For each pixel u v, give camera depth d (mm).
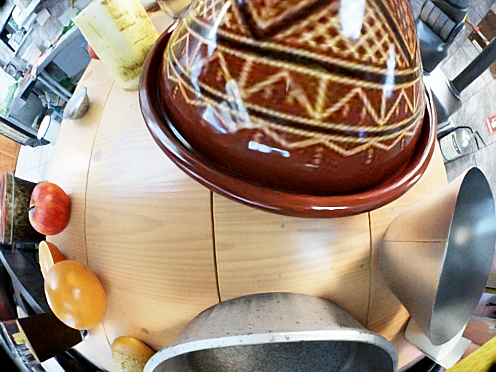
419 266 64
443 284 79
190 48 76
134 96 175
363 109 67
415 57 54
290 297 108
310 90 65
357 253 128
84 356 110
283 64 62
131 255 133
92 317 77
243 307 97
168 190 146
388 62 53
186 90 87
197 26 68
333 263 128
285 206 85
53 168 160
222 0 54
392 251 103
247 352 106
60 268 78
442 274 87
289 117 74
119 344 87
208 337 60
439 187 137
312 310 88
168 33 128
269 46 59
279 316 80
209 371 98
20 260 250
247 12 53
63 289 66
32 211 84
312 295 116
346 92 63
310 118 72
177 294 125
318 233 134
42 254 98
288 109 72
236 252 133
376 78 58
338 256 129
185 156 92
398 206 136
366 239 131
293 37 54
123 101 175
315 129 74
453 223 94
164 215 141
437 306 65
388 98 63
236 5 53
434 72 290
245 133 83
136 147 158
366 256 127
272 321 75
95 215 142
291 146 81
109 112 173
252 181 103
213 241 137
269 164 89
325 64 58
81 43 501
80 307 70
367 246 129
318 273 126
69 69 622
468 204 75
